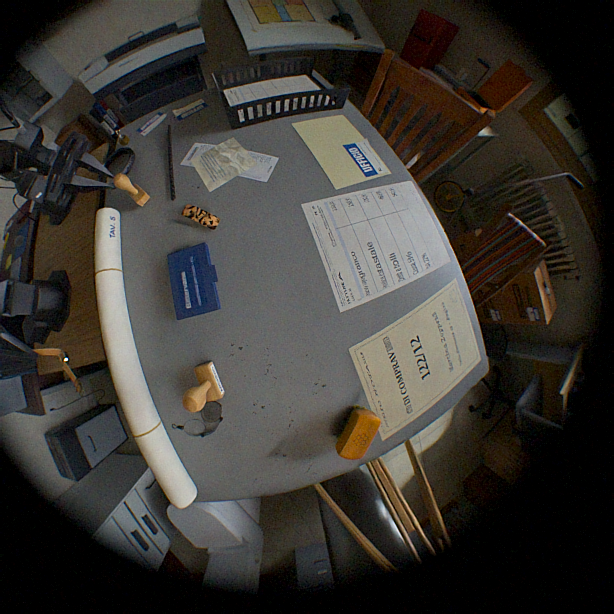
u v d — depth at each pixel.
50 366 0.276
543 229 0.545
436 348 0.232
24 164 0.136
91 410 0.768
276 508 0.696
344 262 0.275
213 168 0.327
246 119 0.338
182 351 0.245
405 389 0.219
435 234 0.285
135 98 1.079
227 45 1.125
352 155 0.330
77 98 0.874
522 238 0.396
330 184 0.313
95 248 0.237
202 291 0.253
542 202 0.525
